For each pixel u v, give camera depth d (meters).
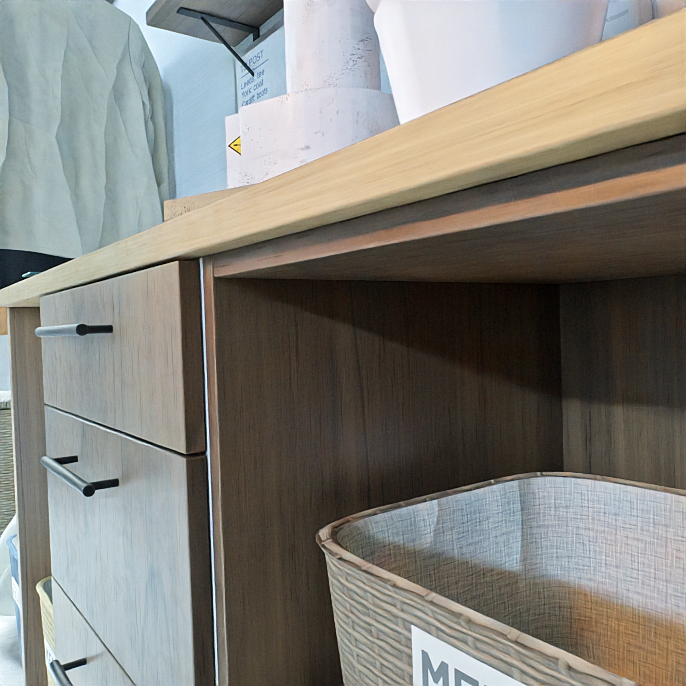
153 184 1.675
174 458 0.521
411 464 0.613
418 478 0.618
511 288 0.696
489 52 0.267
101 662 0.727
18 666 1.522
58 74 1.548
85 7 1.584
